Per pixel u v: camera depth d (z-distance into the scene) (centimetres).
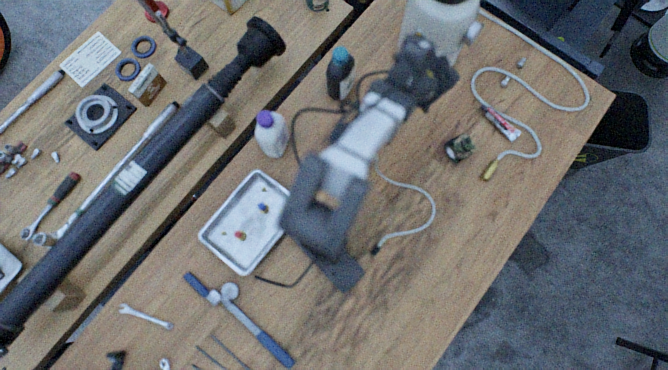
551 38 112.5
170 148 91.6
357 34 105.7
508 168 97.4
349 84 96.7
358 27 106.2
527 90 102.1
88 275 96.4
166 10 111.4
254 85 107.8
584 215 185.7
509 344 172.8
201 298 90.4
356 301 90.3
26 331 93.4
